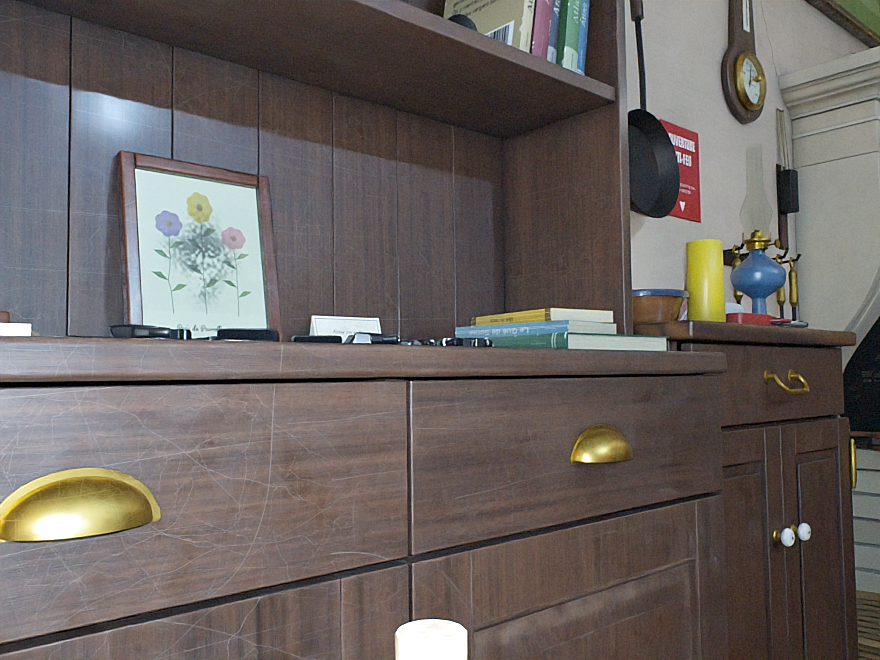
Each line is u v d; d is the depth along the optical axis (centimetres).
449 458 69.0
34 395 46.6
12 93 80.7
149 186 88.7
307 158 104.7
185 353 52.0
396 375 64.3
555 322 97.6
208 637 53.2
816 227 205.8
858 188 198.2
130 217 85.4
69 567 47.4
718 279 123.6
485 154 128.1
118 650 49.2
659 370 90.6
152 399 51.4
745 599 119.6
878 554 193.7
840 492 146.0
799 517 134.7
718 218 182.0
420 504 66.5
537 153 124.9
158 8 83.3
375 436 63.6
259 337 59.7
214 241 92.8
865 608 182.5
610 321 103.0
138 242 85.5
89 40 86.2
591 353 81.9
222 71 96.9
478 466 71.3
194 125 94.0
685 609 94.8
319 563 59.4
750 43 193.1
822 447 141.2
